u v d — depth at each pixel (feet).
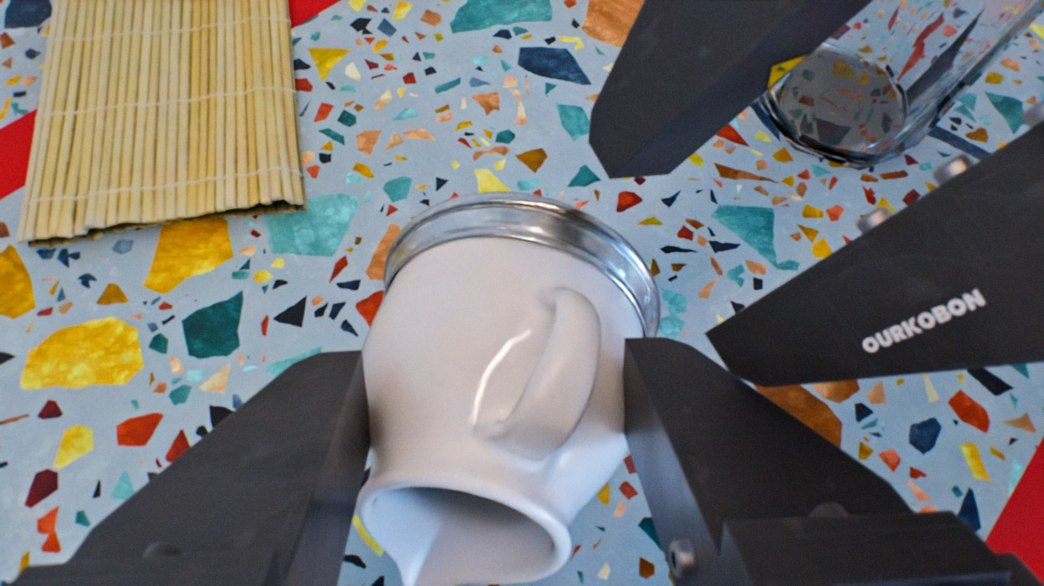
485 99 1.123
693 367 0.501
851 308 0.395
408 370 0.527
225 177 0.975
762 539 0.310
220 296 0.923
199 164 0.994
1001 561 0.294
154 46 1.117
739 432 0.425
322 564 0.388
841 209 1.043
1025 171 0.331
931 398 0.895
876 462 0.849
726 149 1.093
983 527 0.814
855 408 0.883
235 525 0.355
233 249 0.960
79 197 0.954
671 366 0.503
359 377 0.521
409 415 0.517
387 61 1.157
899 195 1.062
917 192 1.067
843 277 0.395
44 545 0.758
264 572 0.296
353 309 0.922
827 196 1.055
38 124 1.020
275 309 0.917
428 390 0.515
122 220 0.929
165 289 0.924
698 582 0.367
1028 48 1.251
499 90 1.135
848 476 0.384
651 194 1.041
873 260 0.383
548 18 1.228
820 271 0.403
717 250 0.996
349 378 0.494
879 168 1.088
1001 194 0.339
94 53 1.100
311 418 0.447
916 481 0.839
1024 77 1.211
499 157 1.064
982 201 0.344
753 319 0.436
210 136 1.018
